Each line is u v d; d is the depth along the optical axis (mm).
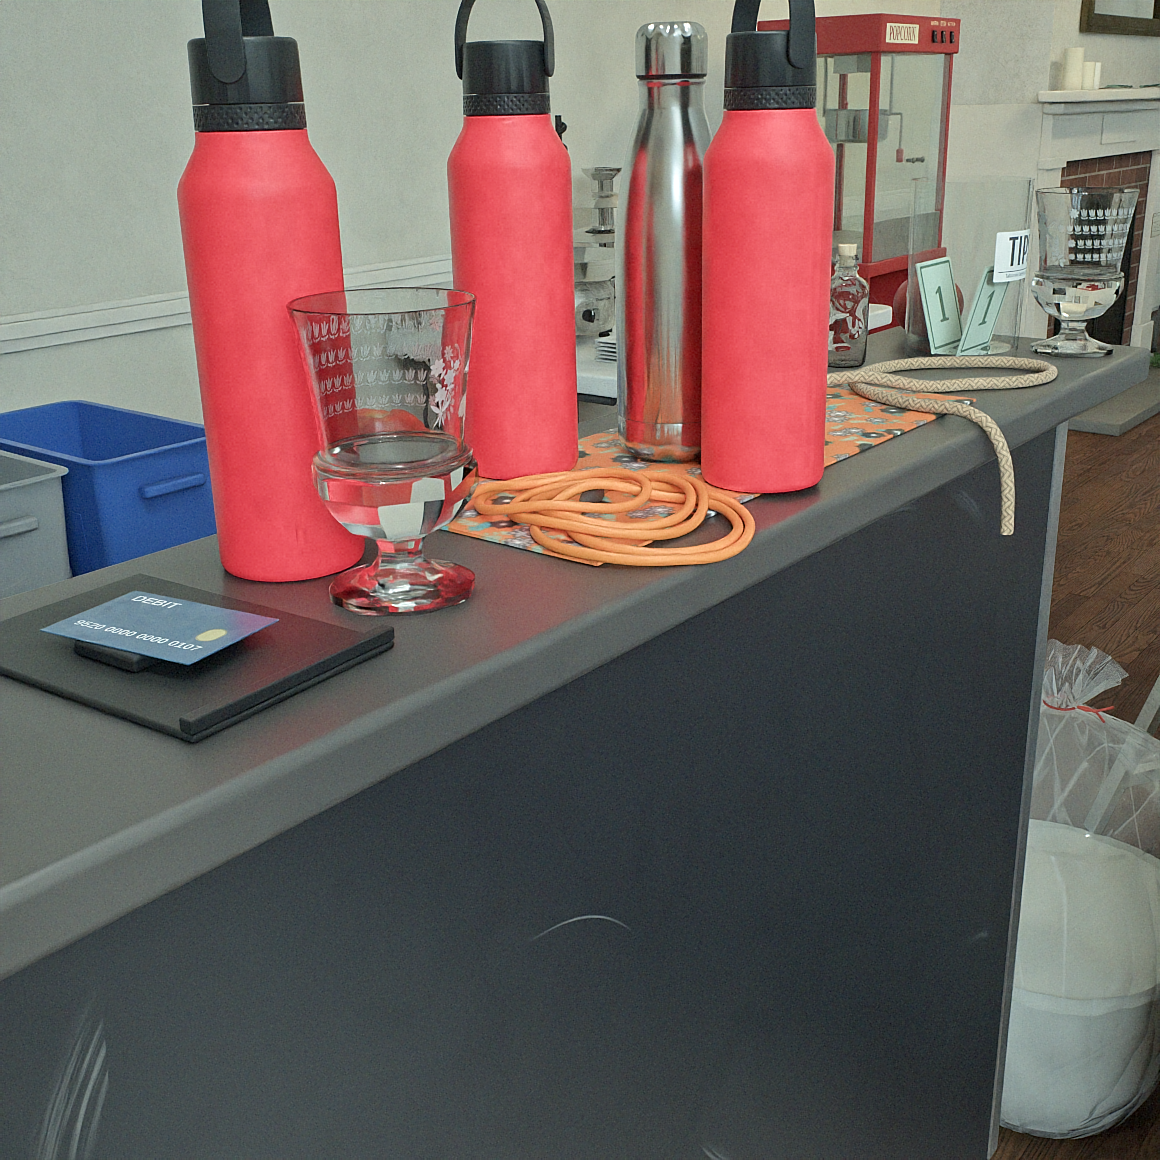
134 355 2789
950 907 1276
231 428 633
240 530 651
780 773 944
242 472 639
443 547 704
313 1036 622
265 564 653
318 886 605
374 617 610
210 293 614
